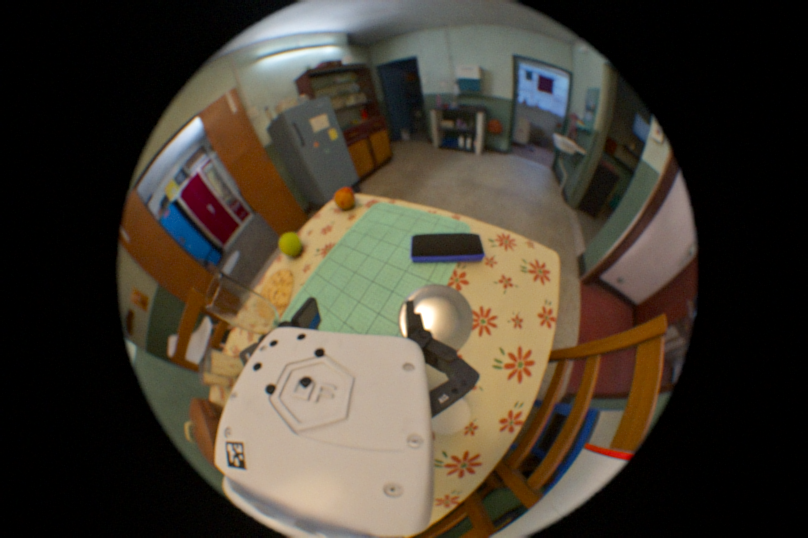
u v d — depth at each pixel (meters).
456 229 0.369
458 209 1.522
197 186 1.046
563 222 1.263
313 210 1.962
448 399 0.068
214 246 1.963
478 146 2.156
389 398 0.052
